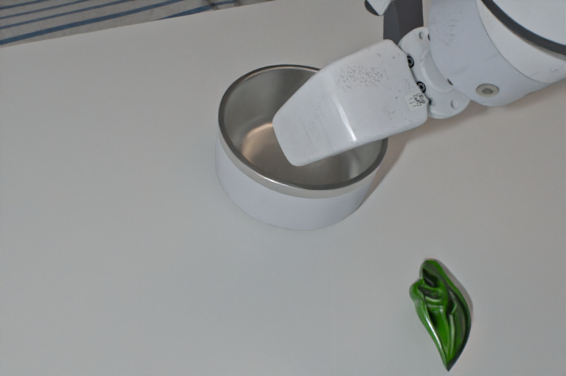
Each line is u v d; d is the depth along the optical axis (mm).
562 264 515
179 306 415
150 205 468
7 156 472
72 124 509
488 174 575
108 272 422
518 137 624
